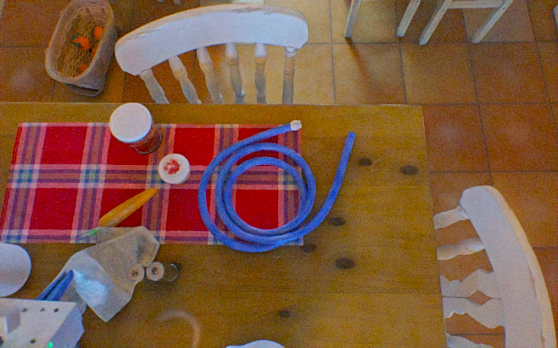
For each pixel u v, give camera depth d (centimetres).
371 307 74.6
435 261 77.1
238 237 78.5
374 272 76.5
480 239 77.7
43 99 172.6
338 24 182.7
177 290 75.8
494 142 165.2
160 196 81.0
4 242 78.6
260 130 85.2
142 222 79.5
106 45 164.2
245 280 76.2
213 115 86.4
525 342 66.9
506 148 164.4
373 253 77.6
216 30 86.1
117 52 81.9
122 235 76.1
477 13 183.9
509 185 159.8
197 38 87.0
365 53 178.1
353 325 73.7
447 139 165.8
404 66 176.0
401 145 84.1
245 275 76.5
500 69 175.3
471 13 184.0
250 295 75.4
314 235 78.7
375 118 86.0
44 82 175.0
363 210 80.1
